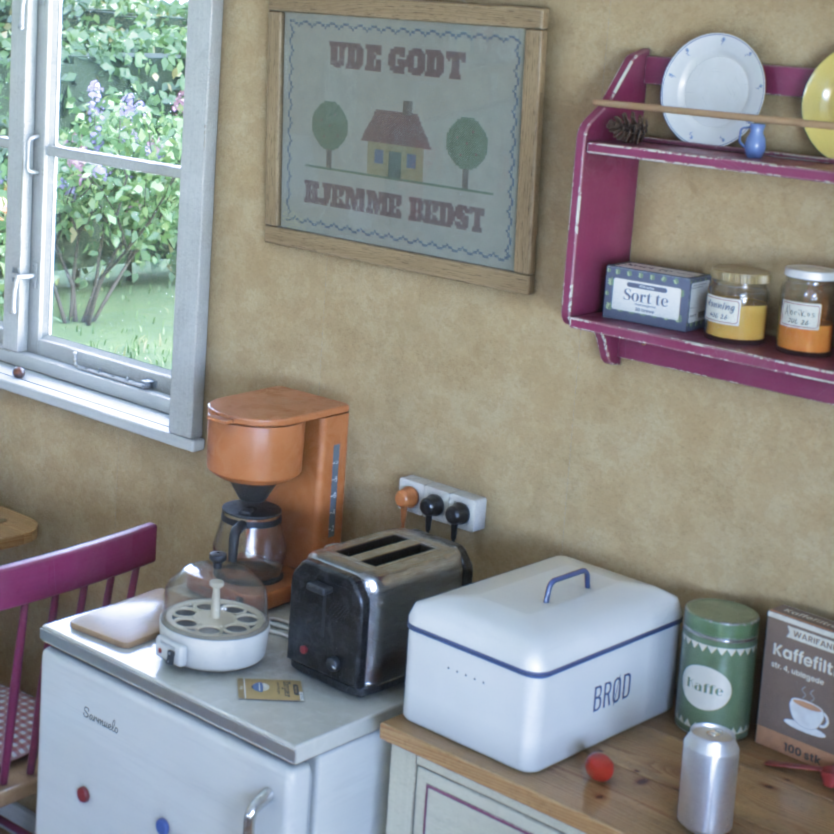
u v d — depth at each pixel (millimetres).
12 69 3656
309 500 2865
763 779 2283
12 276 3704
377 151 2854
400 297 2869
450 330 2801
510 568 2757
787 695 2352
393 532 2655
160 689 2497
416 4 2739
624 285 2441
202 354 3208
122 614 2722
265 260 3085
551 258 2649
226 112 3123
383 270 2891
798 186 2355
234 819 2405
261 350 3112
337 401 2889
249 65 3071
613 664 2346
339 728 2379
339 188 2927
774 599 2436
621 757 2318
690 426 2504
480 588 2405
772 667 2365
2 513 3578
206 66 3104
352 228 2918
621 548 2606
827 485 2364
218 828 2430
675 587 2547
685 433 2511
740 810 2192
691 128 2423
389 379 2902
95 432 3468
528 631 2262
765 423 2421
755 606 2458
